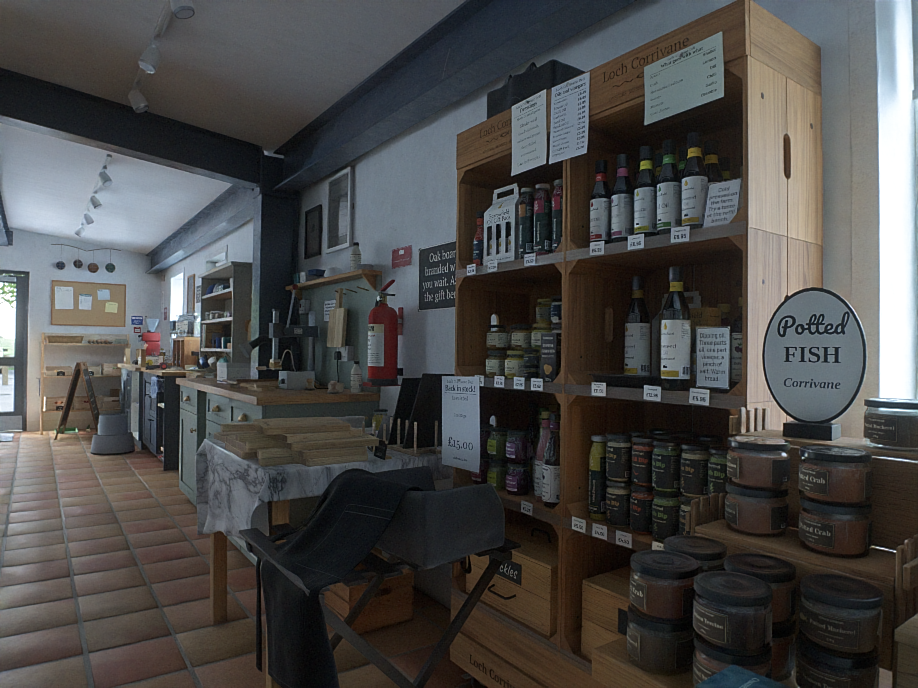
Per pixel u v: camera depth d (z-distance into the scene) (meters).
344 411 3.095
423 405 2.170
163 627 2.405
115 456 6.159
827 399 0.908
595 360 1.665
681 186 1.404
